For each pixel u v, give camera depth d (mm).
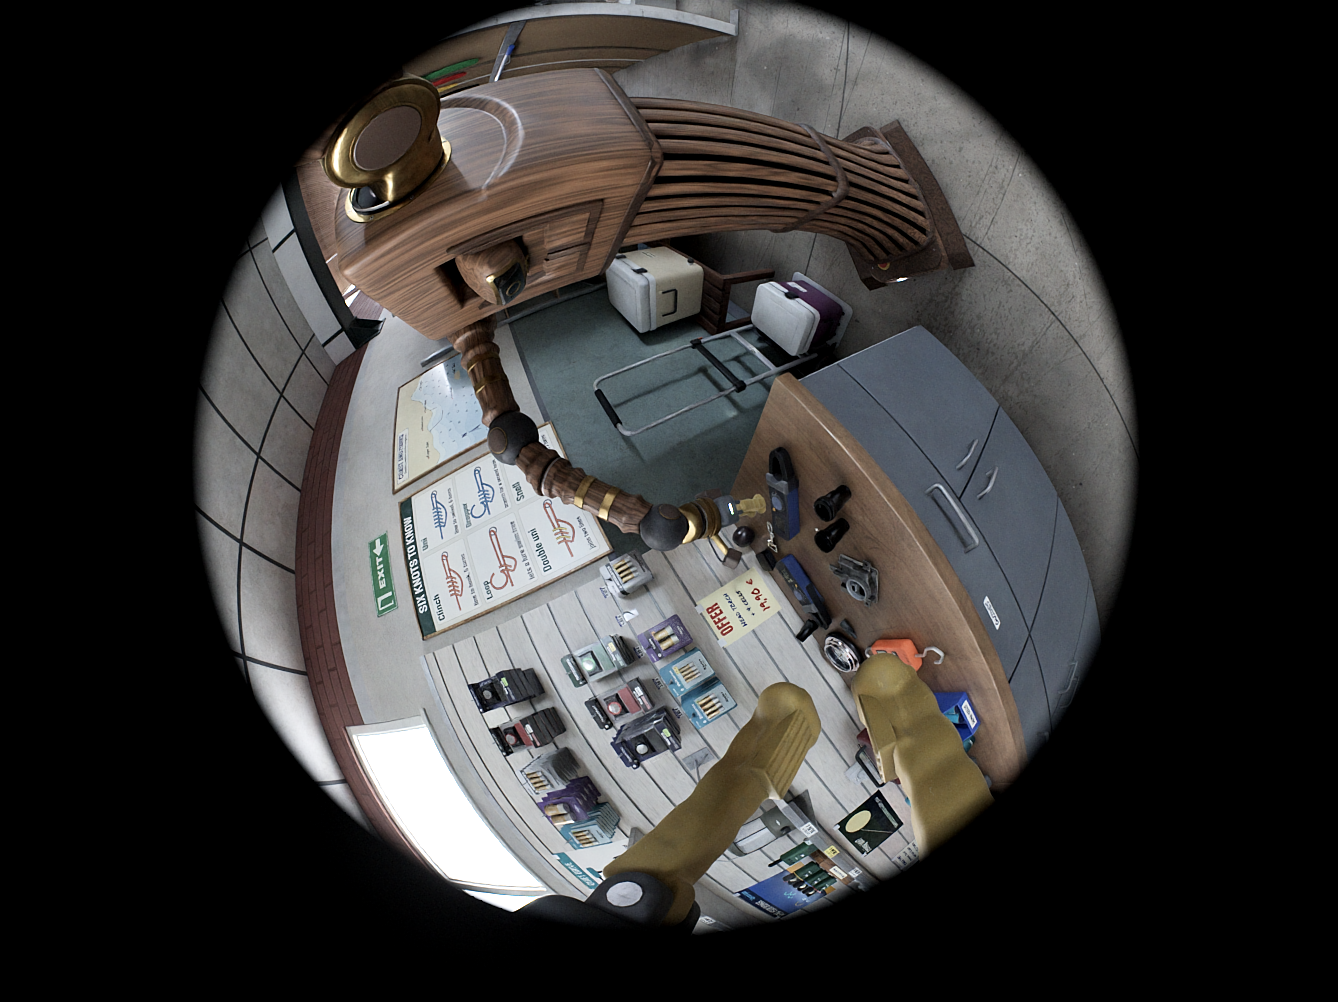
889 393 553
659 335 1568
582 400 1319
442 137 128
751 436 1223
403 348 1664
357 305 2515
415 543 936
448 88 434
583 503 460
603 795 516
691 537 473
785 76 487
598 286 1835
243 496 447
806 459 546
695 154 280
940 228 480
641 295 1265
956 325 685
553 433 1213
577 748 606
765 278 1363
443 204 157
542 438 1200
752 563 927
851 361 601
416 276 218
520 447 468
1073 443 344
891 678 61
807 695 81
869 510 440
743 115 270
